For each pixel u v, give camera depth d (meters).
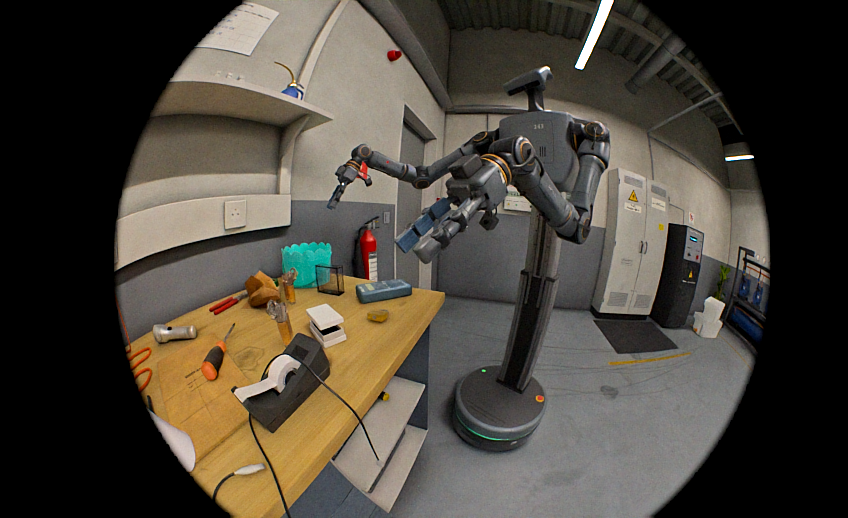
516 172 0.287
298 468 0.098
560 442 0.738
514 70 1.968
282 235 0.648
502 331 2.042
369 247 1.106
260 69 0.271
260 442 0.103
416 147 2.101
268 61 0.277
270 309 0.251
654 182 1.551
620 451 0.494
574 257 2.397
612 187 1.929
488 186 0.250
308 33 0.337
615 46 0.994
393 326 0.429
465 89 2.244
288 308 0.437
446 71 2.162
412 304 0.546
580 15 0.758
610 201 2.018
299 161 0.652
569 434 0.776
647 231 1.743
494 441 0.717
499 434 0.702
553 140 0.520
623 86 1.441
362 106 0.920
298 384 0.188
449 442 0.840
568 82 1.788
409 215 2.205
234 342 0.250
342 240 1.023
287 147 0.525
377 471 0.346
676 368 0.890
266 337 0.303
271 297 0.405
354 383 0.255
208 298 0.337
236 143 0.347
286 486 0.067
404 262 2.228
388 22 0.688
